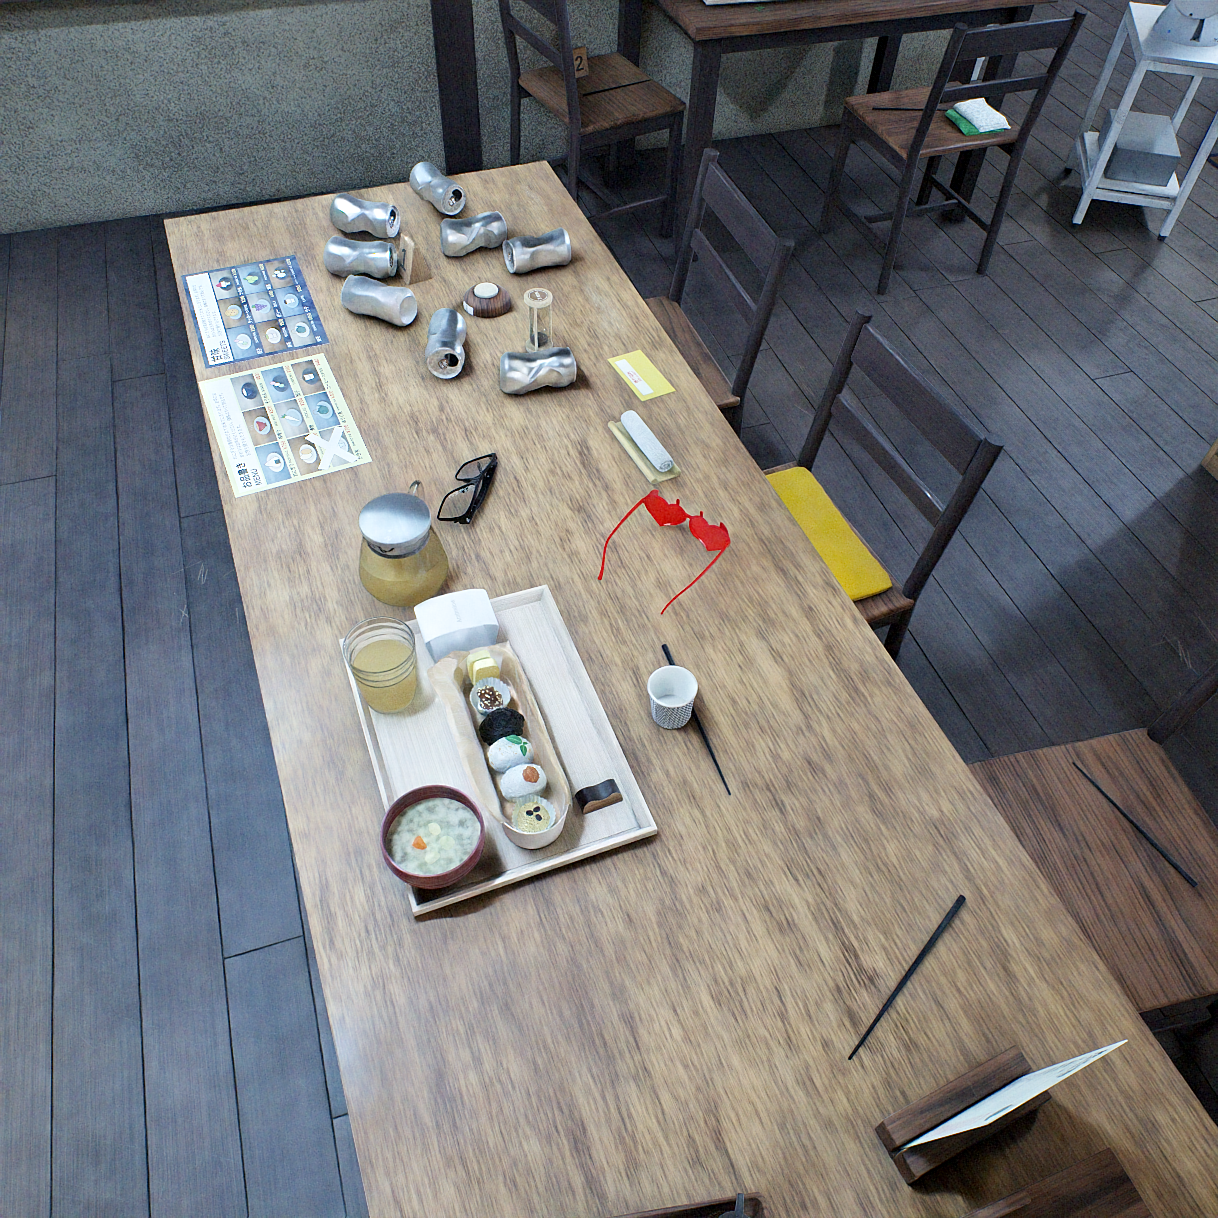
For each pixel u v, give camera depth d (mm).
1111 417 2728
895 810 1215
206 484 2449
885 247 2992
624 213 3078
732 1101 1002
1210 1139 995
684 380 1728
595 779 1221
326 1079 1606
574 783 1217
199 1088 1591
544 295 1693
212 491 2434
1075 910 1421
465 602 1307
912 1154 946
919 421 1670
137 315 2872
